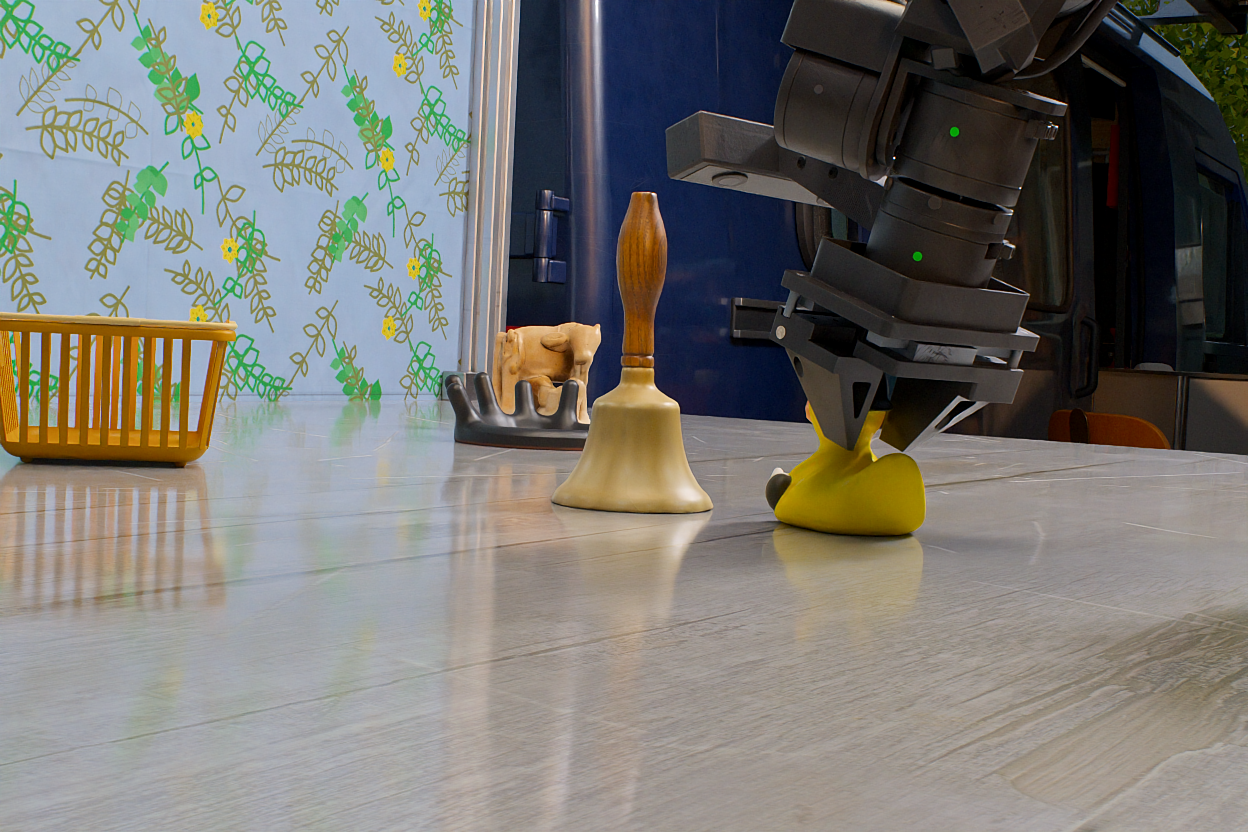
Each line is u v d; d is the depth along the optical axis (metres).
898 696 0.415
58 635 0.442
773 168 0.835
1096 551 0.756
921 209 0.737
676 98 2.395
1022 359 3.460
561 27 2.218
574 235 2.213
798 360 0.775
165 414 0.946
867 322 0.723
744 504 0.901
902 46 0.736
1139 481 1.225
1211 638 0.528
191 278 1.728
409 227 2.024
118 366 1.082
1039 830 0.303
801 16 0.753
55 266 1.581
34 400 1.570
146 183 1.669
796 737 0.366
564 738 0.355
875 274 0.736
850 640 0.493
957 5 0.706
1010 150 0.728
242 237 1.787
